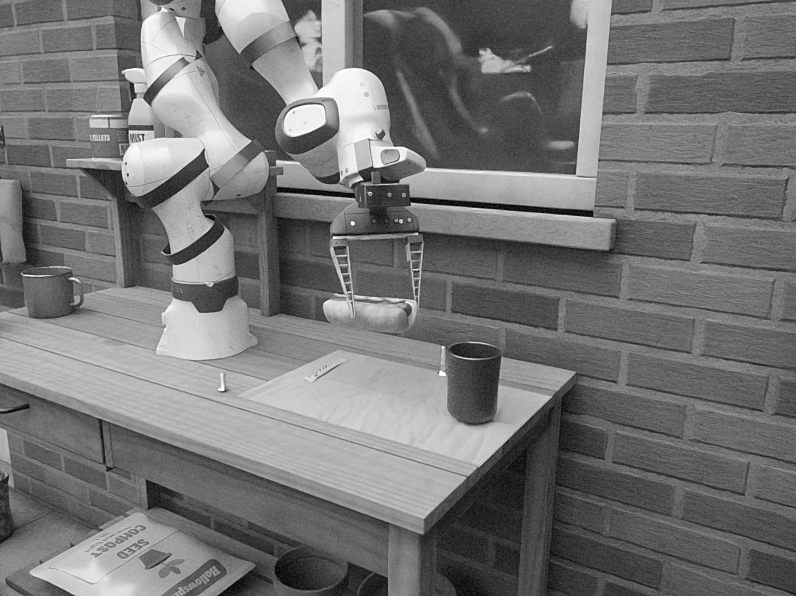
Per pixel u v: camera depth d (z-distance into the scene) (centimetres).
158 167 112.6
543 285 121.9
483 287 128.2
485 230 121.8
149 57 120.0
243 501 95.9
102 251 186.5
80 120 180.0
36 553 205.4
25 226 203.4
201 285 120.7
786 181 99.1
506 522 136.2
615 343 117.2
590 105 119.0
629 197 111.1
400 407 103.4
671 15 102.5
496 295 127.1
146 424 97.3
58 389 108.6
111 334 137.2
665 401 114.8
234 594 155.5
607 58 108.5
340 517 86.6
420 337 137.9
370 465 85.8
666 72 104.4
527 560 127.2
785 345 103.6
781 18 95.4
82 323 144.3
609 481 123.0
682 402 113.3
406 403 104.9
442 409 102.9
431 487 80.8
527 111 269.3
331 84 105.6
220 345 123.9
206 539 175.2
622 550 124.4
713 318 108.1
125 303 160.8
